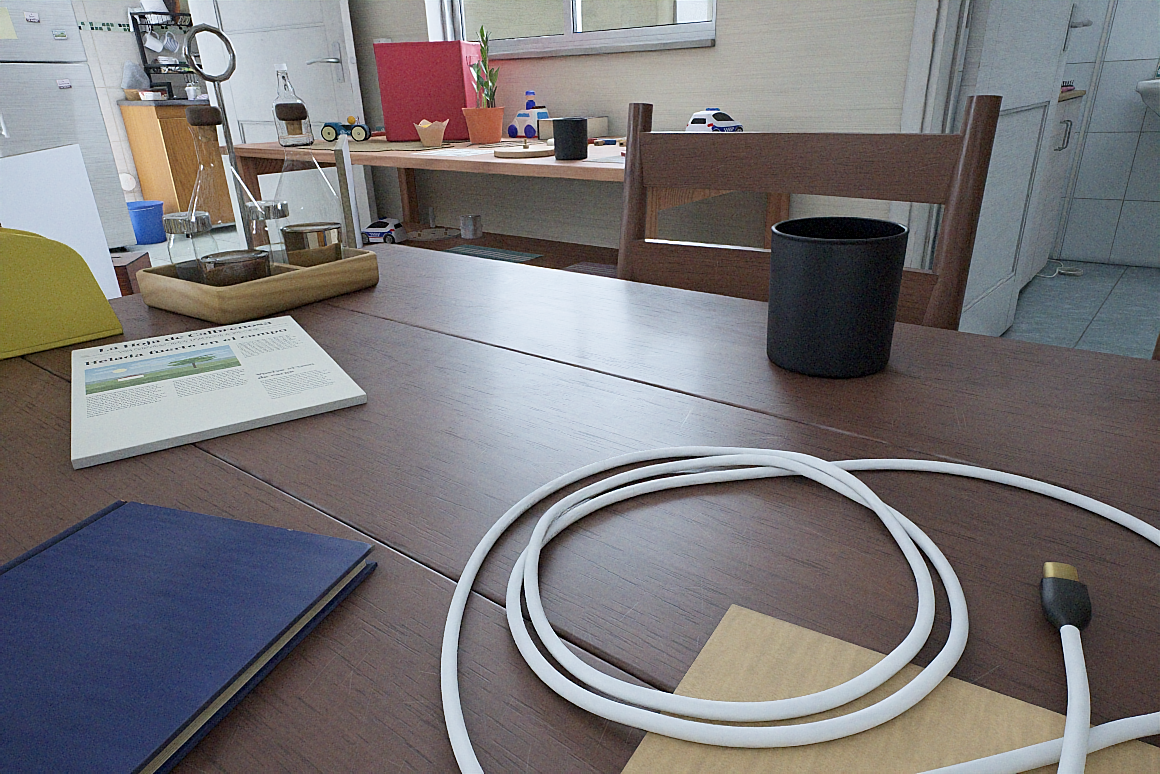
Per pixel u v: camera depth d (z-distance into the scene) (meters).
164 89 5.042
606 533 0.323
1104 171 3.670
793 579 0.290
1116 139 3.607
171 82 5.463
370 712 0.236
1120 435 0.394
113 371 0.515
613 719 0.223
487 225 2.954
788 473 0.362
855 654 0.246
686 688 0.235
